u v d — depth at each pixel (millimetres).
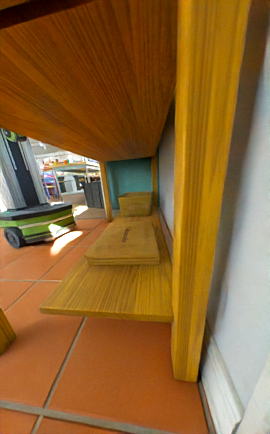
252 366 142
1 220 823
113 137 528
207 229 147
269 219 114
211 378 218
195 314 191
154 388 246
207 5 93
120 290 286
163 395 238
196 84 107
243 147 141
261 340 128
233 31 95
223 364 196
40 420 224
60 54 178
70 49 173
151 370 270
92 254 372
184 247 157
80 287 304
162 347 305
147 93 275
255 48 121
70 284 316
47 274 596
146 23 151
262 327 127
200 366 260
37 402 242
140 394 241
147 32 161
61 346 323
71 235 1039
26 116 322
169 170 627
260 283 127
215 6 92
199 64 103
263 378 110
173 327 236
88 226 1224
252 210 133
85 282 319
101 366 282
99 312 245
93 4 131
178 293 183
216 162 124
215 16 94
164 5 137
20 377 276
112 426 213
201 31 97
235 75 103
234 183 159
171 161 565
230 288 176
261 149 119
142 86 253
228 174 170
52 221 883
